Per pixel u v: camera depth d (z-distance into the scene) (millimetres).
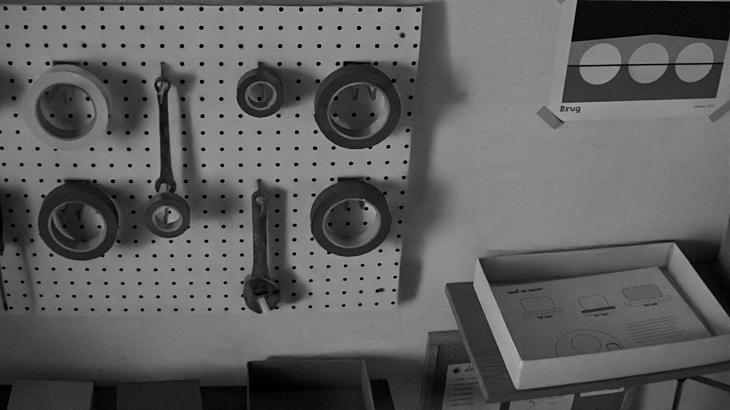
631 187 1444
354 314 1431
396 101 1237
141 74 1190
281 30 1207
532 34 1307
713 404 1702
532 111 1354
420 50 1282
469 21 1281
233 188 1279
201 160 1253
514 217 1420
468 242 1420
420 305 1450
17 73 1155
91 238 1265
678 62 1372
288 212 1311
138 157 1233
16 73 1154
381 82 1224
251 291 1319
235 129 1246
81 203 1203
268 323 1407
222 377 1432
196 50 1194
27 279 1270
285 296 1365
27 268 1264
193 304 1340
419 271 1423
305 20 1208
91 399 1295
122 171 1236
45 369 1364
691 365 1272
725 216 1512
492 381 1232
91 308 1309
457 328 1483
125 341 1370
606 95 1367
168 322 1371
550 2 1294
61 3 1157
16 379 1305
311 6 1203
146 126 1219
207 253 1311
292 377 1430
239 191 1283
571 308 1381
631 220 1470
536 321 1347
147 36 1173
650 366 1253
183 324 1378
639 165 1431
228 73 1214
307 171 1292
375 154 1303
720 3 1349
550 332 1324
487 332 1332
